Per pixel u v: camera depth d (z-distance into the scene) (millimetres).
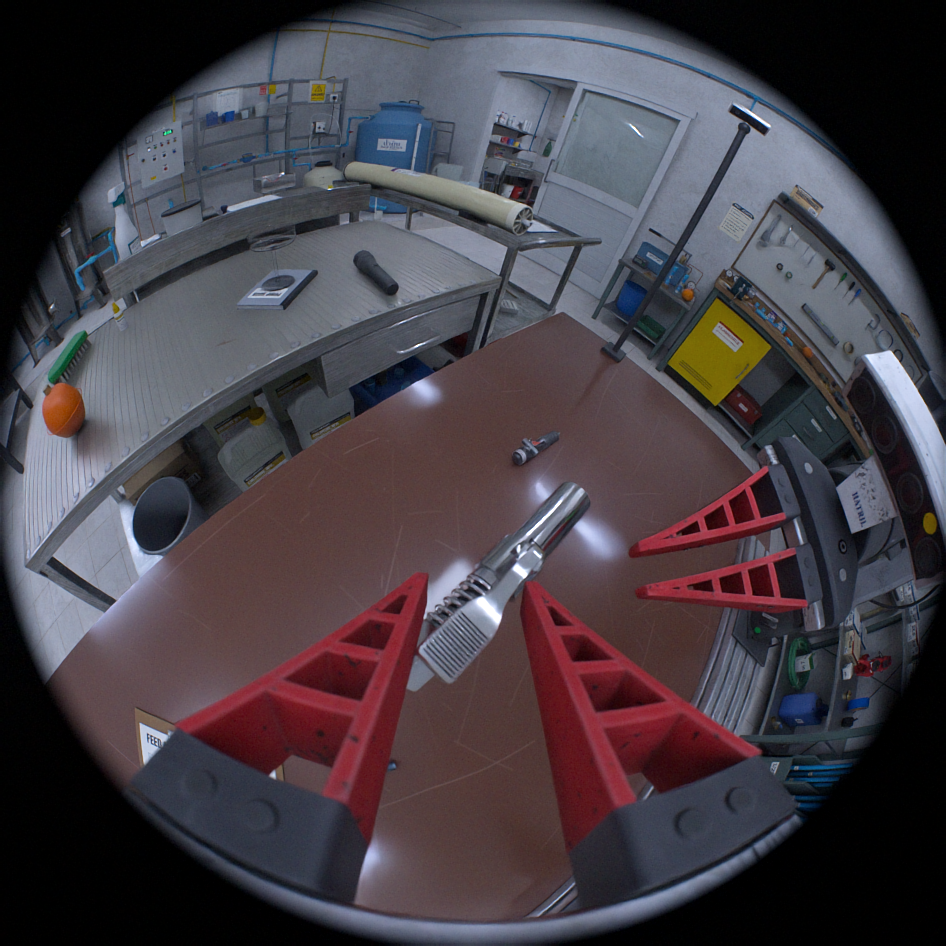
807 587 74
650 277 1881
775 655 1104
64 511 186
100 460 247
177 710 188
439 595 361
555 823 216
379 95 1827
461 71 1624
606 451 556
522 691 316
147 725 153
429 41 1331
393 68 1547
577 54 1028
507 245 728
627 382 707
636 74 960
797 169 742
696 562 470
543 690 56
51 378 222
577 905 106
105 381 305
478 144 2305
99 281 1028
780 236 1231
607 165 1812
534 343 693
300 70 1029
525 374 620
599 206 2118
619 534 465
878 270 669
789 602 75
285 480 388
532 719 297
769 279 1519
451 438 490
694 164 1341
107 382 307
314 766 214
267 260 589
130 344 361
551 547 120
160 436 307
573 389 632
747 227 1403
